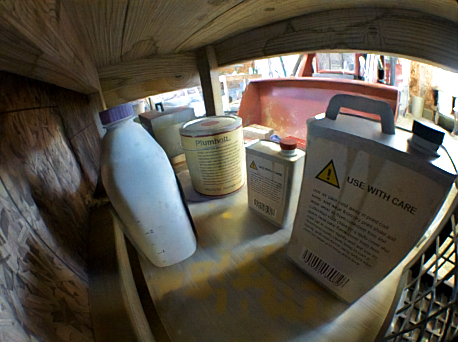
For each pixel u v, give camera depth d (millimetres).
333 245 166
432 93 1729
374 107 117
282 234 316
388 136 109
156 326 221
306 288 206
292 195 289
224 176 421
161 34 303
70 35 116
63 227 243
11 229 98
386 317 99
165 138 701
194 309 206
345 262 153
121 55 372
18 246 99
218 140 374
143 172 193
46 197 218
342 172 135
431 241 98
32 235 139
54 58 78
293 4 188
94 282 232
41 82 253
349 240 144
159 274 268
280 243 298
